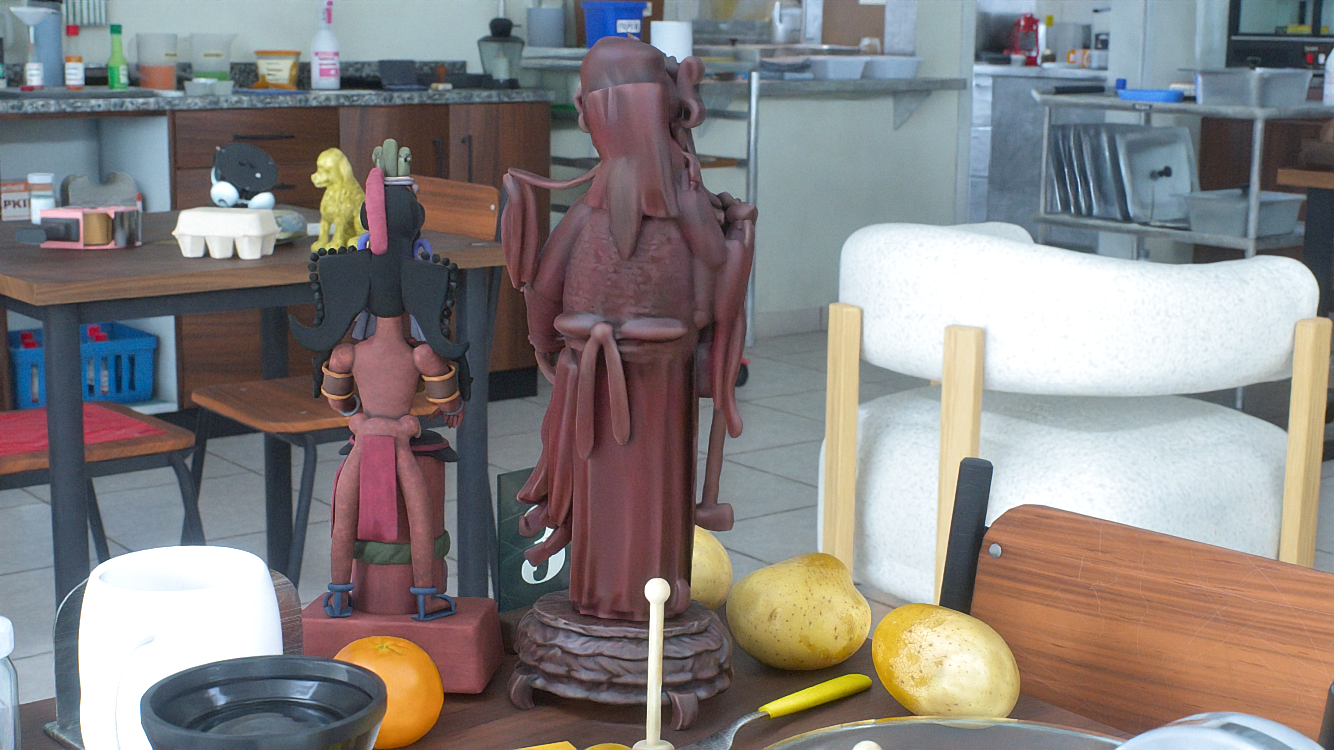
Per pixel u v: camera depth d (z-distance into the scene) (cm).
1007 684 102.4
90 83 506.4
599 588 105.4
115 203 344.8
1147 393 308.4
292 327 107.4
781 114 670.5
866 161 698.3
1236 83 507.9
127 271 279.0
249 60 548.0
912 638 103.5
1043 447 317.4
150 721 72.0
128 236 304.5
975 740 103.1
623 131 100.2
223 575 98.5
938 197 723.3
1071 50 839.8
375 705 73.8
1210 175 784.2
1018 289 303.2
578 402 103.1
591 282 102.6
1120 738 103.6
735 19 1115.5
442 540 110.7
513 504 116.1
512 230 104.3
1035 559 122.9
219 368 504.1
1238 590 112.5
